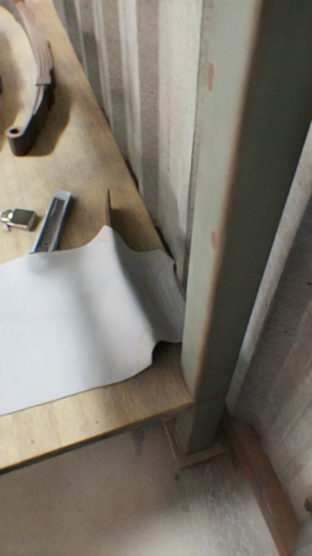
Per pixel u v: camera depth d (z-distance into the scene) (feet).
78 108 3.097
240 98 0.811
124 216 2.522
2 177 2.702
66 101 3.142
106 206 2.363
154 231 2.458
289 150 0.934
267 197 1.026
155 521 2.358
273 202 1.047
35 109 2.844
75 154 2.823
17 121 3.013
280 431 2.097
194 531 2.331
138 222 2.496
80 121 3.014
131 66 2.887
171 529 2.337
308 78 0.810
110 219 2.315
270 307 1.626
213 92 0.907
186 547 2.290
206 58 1.630
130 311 1.998
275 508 2.241
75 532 2.329
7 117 3.037
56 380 1.953
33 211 2.489
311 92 0.837
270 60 0.756
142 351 1.920
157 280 2.261
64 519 2.364
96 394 1.925
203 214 1.153
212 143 0.979
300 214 1.275
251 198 1.010
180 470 2.501
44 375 1.967
